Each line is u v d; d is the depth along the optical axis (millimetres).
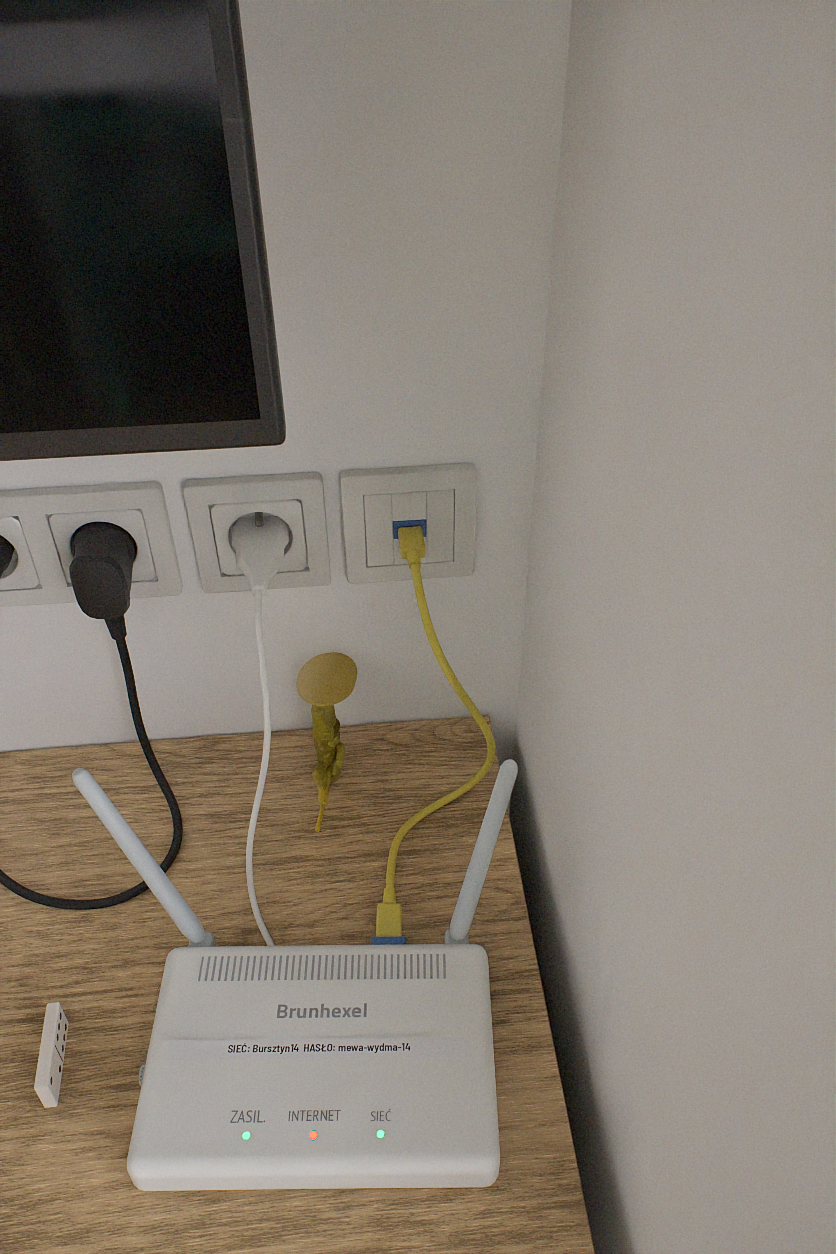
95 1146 558
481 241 546
